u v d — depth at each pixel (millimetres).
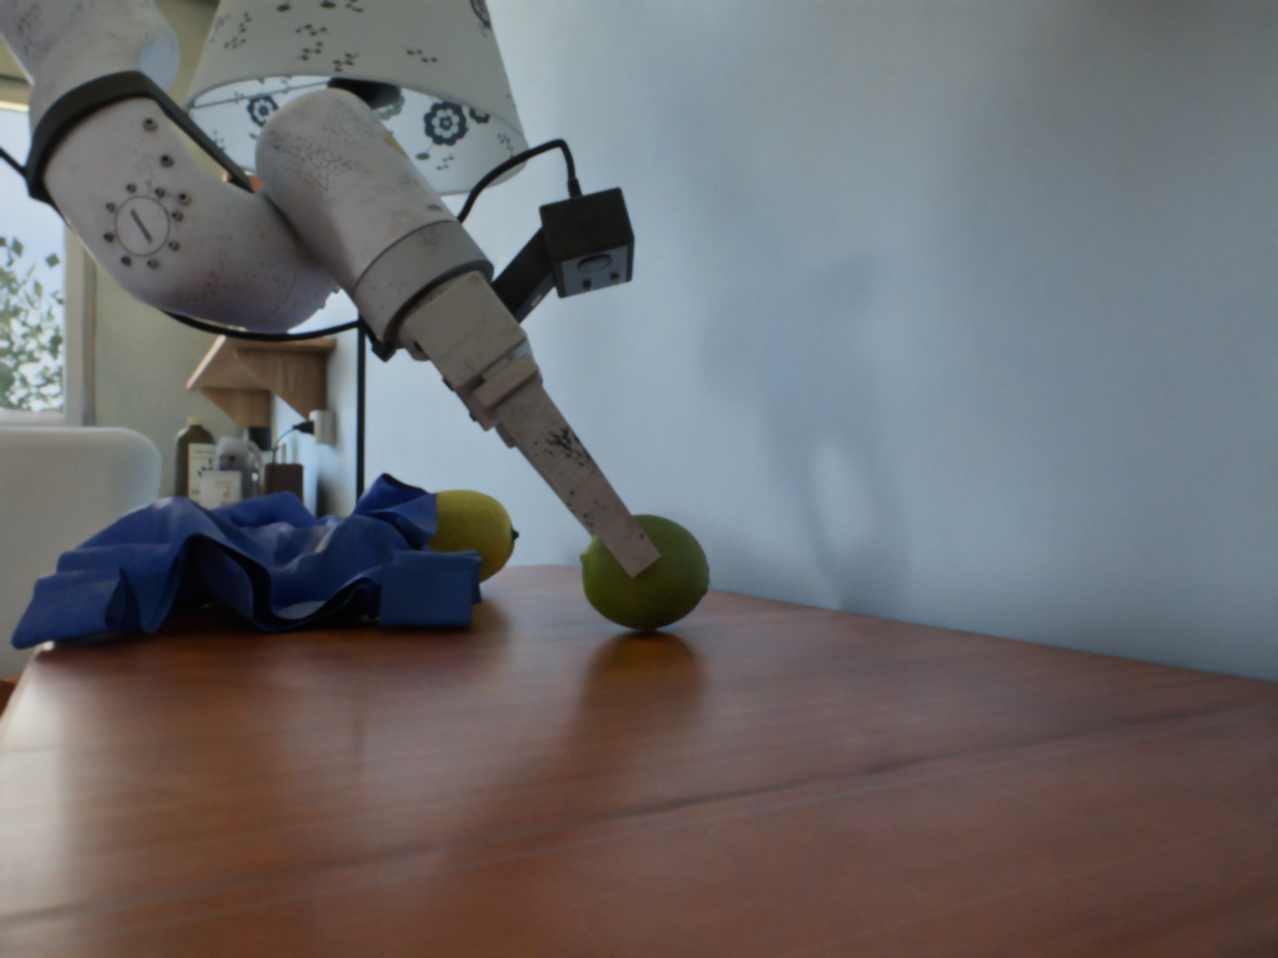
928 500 554
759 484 699
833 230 628
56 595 461
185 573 550
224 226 478
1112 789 241
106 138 470
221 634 495
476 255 516
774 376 684
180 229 467
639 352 860
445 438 1363
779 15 681
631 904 173
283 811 222
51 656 428
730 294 733
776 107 684
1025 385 495
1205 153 414
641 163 859
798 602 658
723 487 740
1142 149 440
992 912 170
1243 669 399
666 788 240
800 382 658
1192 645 418
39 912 168
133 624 481
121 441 1548
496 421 575
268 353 2075
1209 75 413
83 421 3213
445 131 925
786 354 672
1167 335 429
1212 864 192
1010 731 299
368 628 519
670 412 811
